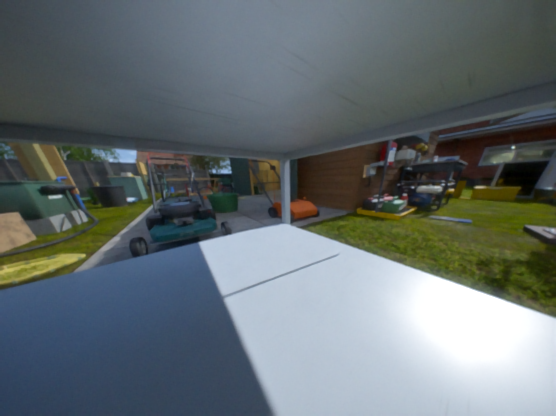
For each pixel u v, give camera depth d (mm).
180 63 159
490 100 252
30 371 200
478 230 1105
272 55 152
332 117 311
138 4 106
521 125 4990
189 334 243
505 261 681
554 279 564
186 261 470
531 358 198
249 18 117
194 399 170
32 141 323
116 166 5758
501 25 129
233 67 167
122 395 175
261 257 481
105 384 185
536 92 221
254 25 123
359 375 186
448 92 230
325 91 218
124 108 249
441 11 116
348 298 306
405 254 791
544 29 133
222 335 240
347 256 471
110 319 274
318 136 445
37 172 1626
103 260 830
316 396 169
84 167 5316
